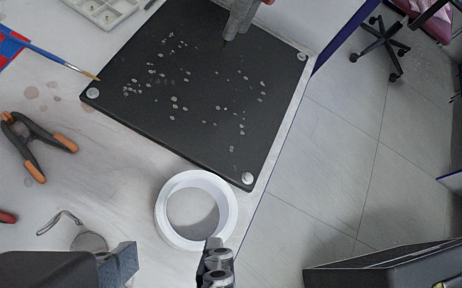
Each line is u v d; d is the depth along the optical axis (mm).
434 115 1880
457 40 2115
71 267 68
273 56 527
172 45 475
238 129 450
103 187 378
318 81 1660
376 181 1514
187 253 377
